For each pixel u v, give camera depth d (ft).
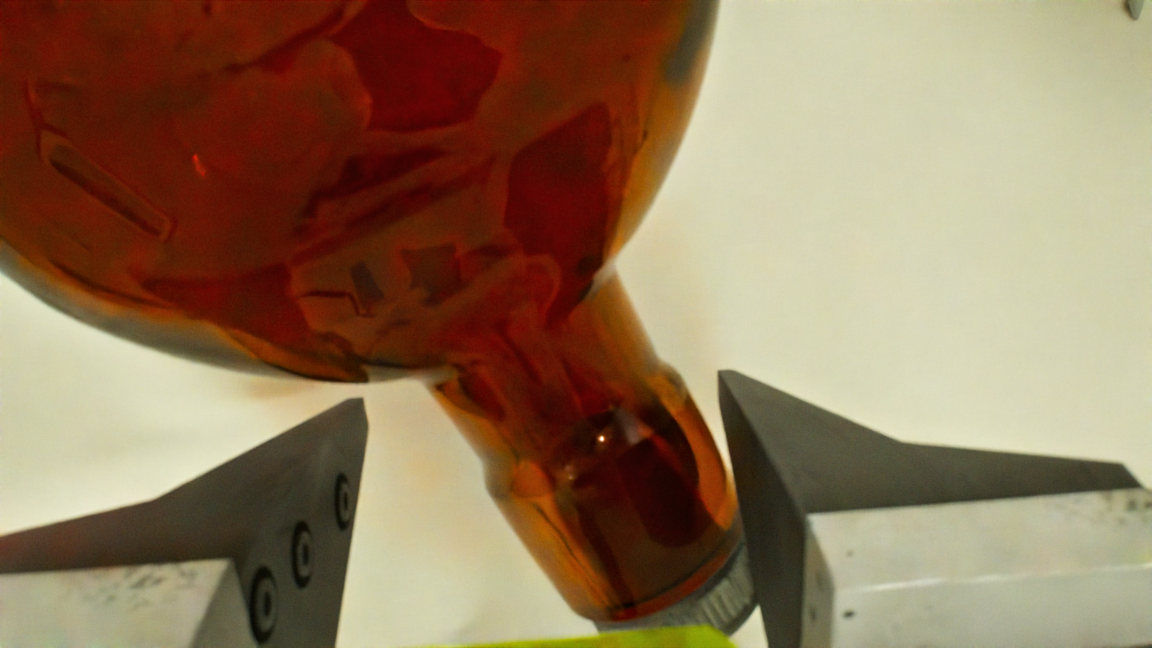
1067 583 0.295
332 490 0.449
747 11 1.042
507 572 0.921
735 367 0.973
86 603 0.308
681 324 0.976
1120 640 0.306
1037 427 0.988
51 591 0.314
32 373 0.916
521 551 0.925
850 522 0.320
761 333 0.982
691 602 0.481
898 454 0.377
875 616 0.297
